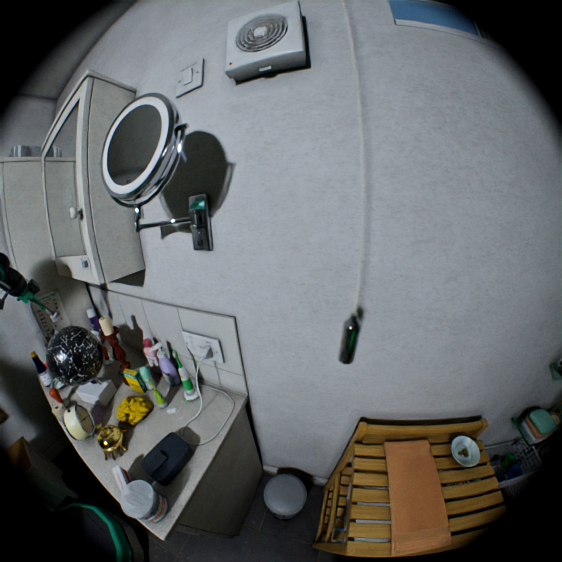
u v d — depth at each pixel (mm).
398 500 228
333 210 318
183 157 365
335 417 493
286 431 594
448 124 195
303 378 469
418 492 229
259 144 313
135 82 318
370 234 312
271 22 171
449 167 223
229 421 461
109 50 279
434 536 118
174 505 219
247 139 315
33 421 462
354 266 340
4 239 417
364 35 171
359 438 419
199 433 413
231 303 454
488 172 195
